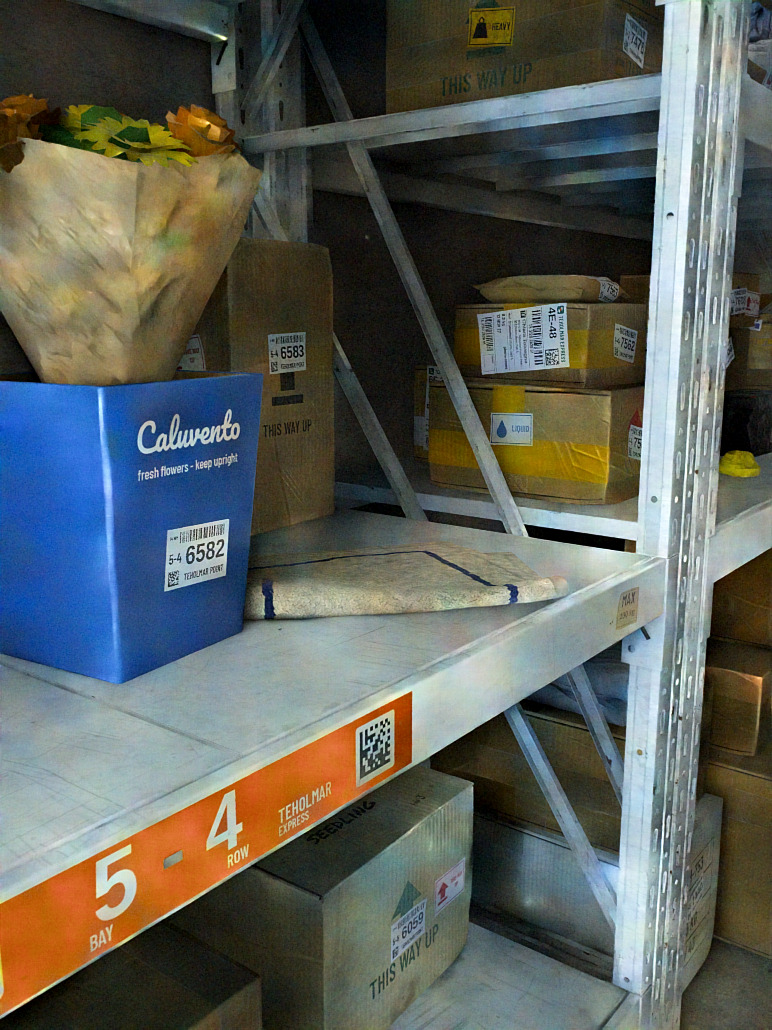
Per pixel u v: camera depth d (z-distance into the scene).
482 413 1.231
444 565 0.859
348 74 1.391
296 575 0.826
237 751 0.508
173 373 0.644
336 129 1.119
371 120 1.087
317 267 1.039
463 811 1.039
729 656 1.442
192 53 1.169
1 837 0.424
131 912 0.439
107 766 0.491
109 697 0.580
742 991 1.311
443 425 1.269
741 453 1.380
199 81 1.182
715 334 0.945
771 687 1.393
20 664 0.634
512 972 1.046
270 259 0.977
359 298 1.472
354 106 1.410
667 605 0.926
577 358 1.149
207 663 0.637
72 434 0.563
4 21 0.979
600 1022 0.972
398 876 0.942
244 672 0.621
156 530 0.601
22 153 0.526
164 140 0.556
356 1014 0.913
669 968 1.130
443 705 0.631
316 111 1.349
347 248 1.436
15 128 0.523
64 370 0.601
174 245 0.582
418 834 0.965
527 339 1.189
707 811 1.309
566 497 1.181
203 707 0.565
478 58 1.125
